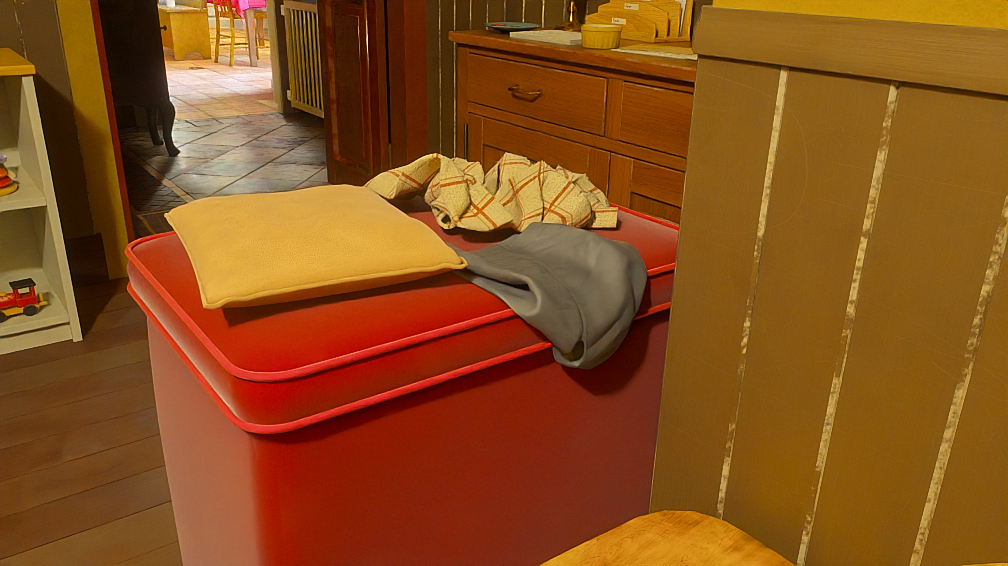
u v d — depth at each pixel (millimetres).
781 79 695
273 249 794
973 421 621
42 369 2021
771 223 732
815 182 688
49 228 2079
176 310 823
